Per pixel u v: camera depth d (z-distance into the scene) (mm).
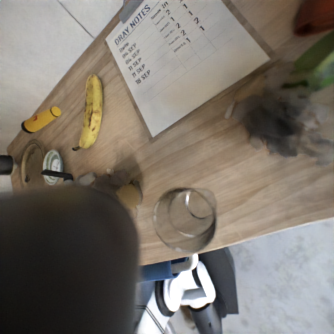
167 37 264
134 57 296
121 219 66
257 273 909
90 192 69
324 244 782
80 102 373
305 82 151
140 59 289
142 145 284
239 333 941
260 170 200
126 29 310
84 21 328
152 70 276
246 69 206
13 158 510
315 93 175
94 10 318
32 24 305
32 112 492
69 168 381
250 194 204
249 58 204
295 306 827
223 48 220
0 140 547
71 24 325
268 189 194
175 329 1132
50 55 362
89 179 311
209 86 229
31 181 476
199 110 236
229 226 214
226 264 841
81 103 371
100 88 319
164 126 260
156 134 267
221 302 823
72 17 316
